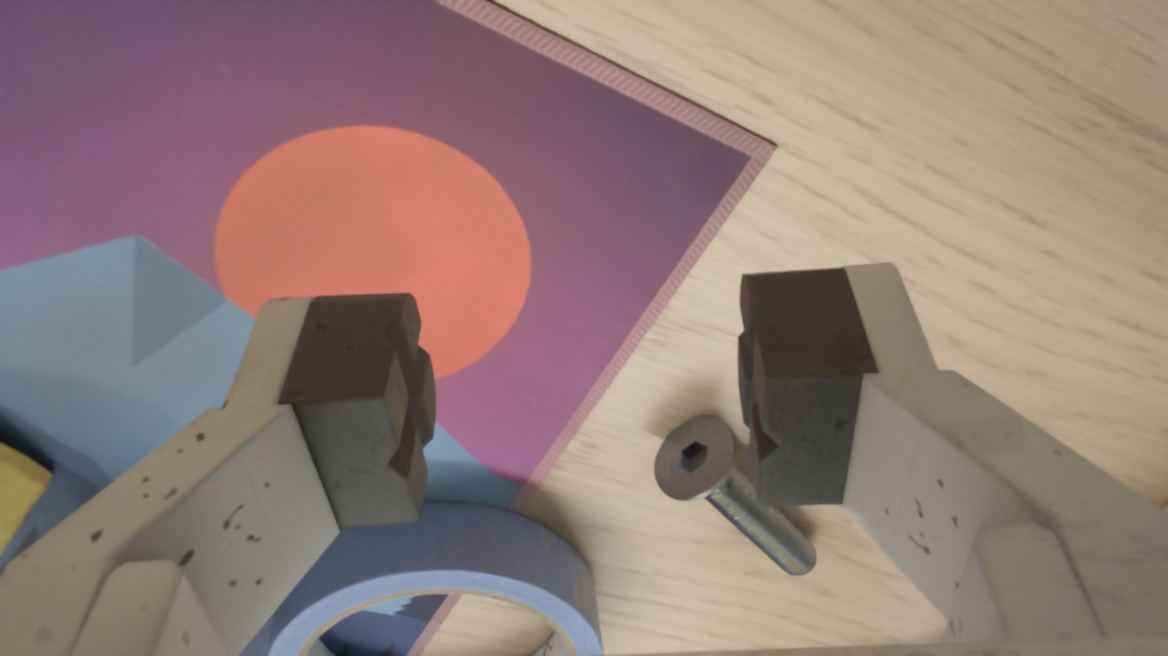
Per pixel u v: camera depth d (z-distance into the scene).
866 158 0.218
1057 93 0.213
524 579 0.256
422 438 0.104
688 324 0.241
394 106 0.199
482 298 0.230
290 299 0.097
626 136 0.208
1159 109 0.218
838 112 0.210
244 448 0.082
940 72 0.207
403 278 0.224
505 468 0.264
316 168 0.206
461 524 0.262
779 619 0.317
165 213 0.209
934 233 0.232
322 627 0.258
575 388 0.249
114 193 0.205
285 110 0.198
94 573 0.072
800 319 0.089
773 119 0.210
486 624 0.304
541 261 0.225
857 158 0.218
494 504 0.272
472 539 0.259
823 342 0.086
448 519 0.263
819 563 0.302
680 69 0.201
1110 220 0.234
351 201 0.211
